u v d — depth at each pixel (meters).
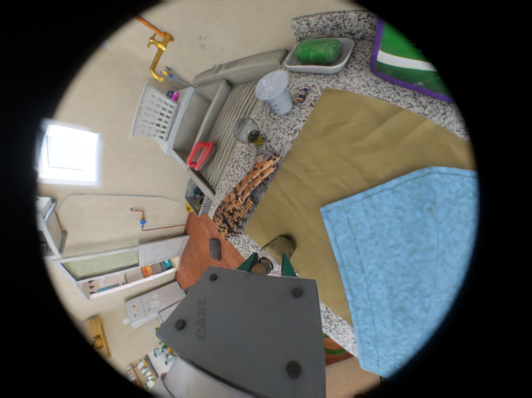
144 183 1.226
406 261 0.094
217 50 0.296
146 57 0.393
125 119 0.748
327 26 0.110
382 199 0.117
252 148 0.238
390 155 0.112
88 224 0.831
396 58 0.062
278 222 0.204
